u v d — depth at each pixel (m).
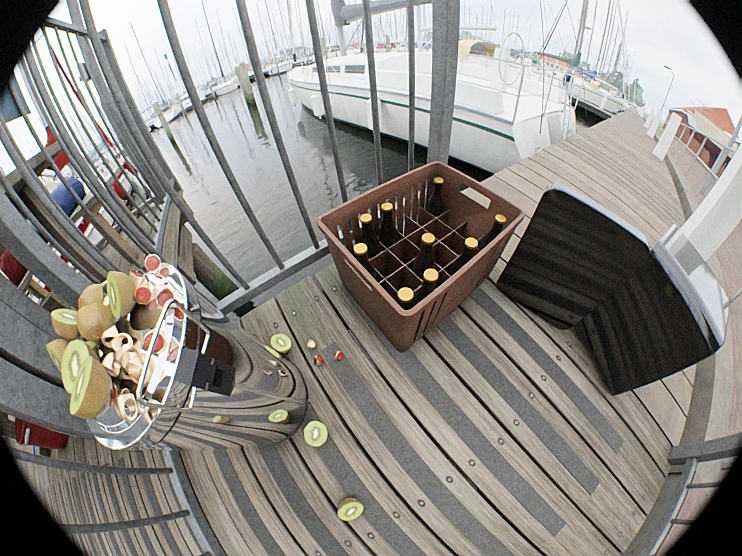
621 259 0.289
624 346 0.326
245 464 0.376
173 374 0.148
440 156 0.638
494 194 0.503
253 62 0.245
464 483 0.338
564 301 0.458
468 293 0.594
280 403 0.356
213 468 0.356
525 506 0.266
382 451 0.406
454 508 0.302
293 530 0.278
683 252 0.205
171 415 0.137
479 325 0.573
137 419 0.115
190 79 0.204
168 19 0.115
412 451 0.399
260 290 0.578
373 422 0.447
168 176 1.160
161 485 0.286
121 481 0.237
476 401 0.454
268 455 0.396
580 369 0.447
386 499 0.334
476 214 0.589
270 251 0.530
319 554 0.240
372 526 0.292
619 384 0.330
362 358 0.547
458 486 0.336
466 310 0.601
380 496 0.339
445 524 0.280
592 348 0.431
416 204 0.668
